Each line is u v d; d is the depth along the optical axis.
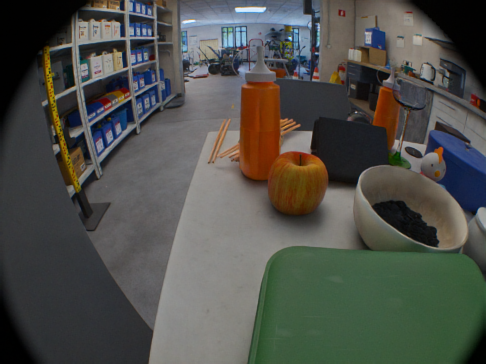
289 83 0.903
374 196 0.305
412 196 0.295
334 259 0.153
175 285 0.223
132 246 1.255
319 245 0.264
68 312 0.308
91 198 1.635
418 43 1.807
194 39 11.443
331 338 0.110
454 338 0.090
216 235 0.278
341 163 0.347
